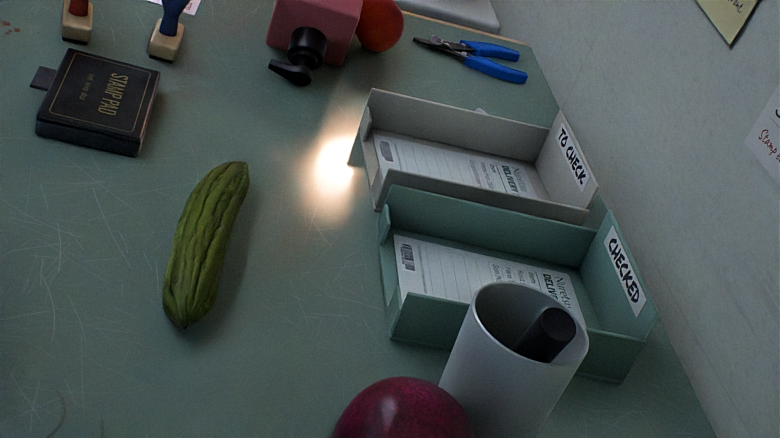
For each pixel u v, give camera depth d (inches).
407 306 26.87
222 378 24.45
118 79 32.63
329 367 25.91
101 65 32.99
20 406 22.02
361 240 30.90
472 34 47.16
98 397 22.84
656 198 35.24
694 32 35.08
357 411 21.24
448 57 44.17
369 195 33.12
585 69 42.96
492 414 23.40
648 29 38.31
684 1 36.18
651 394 29.26
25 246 26.08
